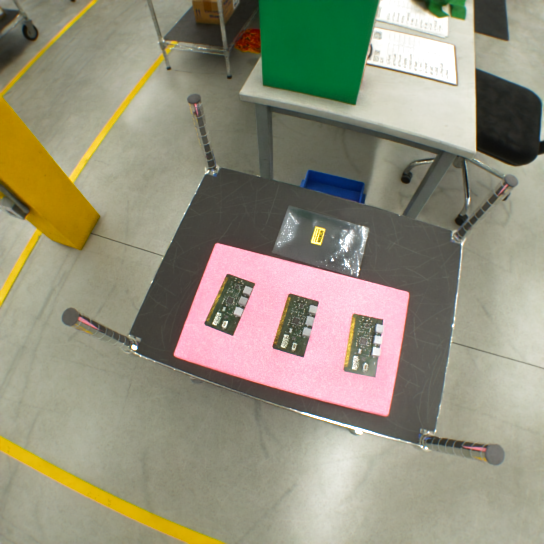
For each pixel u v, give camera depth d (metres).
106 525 1.092
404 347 0.620
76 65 2.121
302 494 1.142
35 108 1.959
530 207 1.610
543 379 1.272
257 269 0.673
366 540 1.070
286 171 1.694
